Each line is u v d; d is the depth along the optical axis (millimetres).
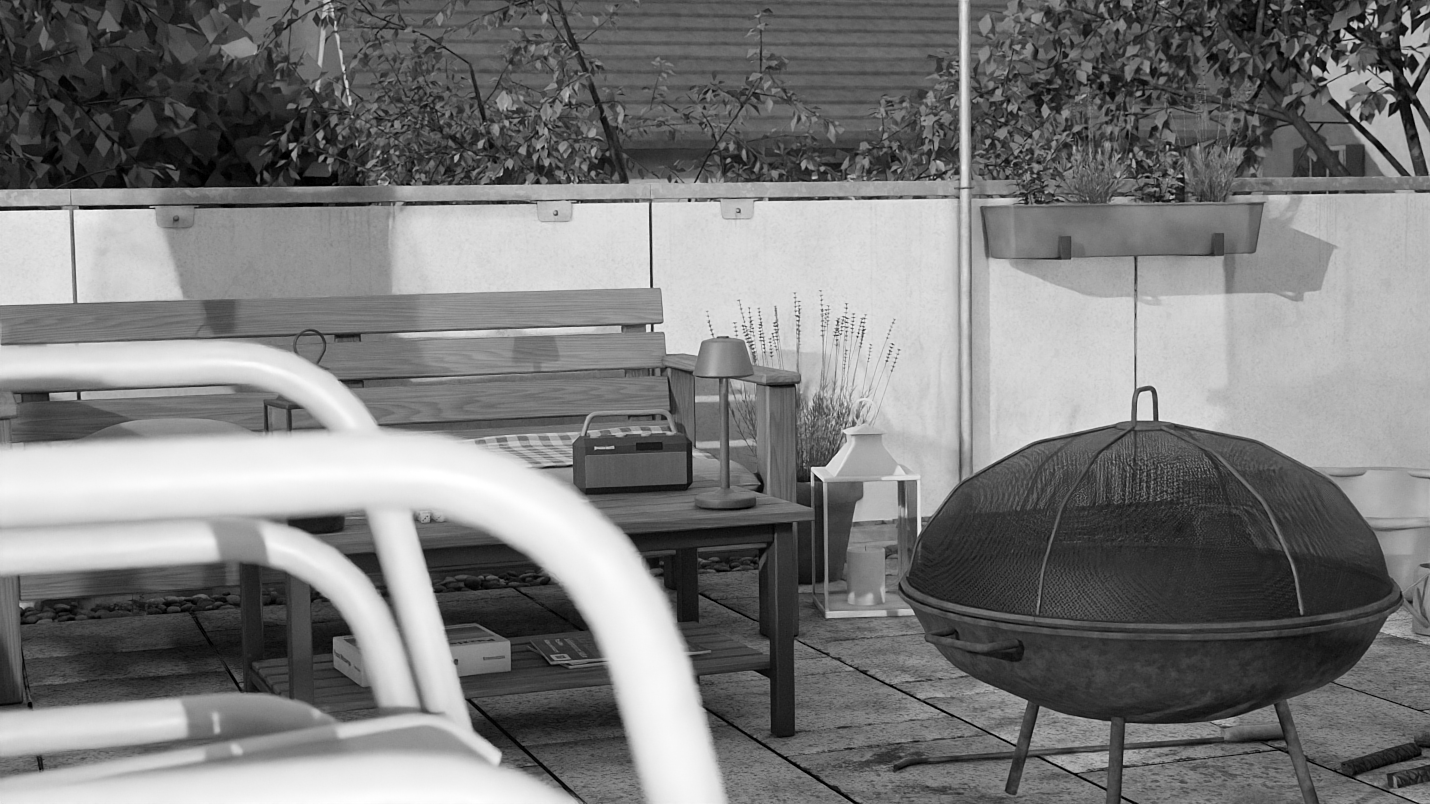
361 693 3602
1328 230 6253
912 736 3769
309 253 5253
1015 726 3828
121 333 4820
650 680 676
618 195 5507
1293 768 3513
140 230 5112
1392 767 3507
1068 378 5997
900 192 5776
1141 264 6049
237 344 1194
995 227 5782
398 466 646
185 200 5139
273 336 4941
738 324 5649
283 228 5227
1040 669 2867
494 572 5594
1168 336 6097
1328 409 6300
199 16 10783
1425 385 6412
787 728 3775
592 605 673
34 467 615
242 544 1196
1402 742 3674
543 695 4138
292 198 5225
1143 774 3489
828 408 5474
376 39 10827
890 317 5797
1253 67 15584
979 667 2960
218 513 636
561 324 5166
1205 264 6121
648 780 686
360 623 1222
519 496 658
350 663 3697
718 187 5598
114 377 1170
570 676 3697
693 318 5605
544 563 670
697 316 5609
